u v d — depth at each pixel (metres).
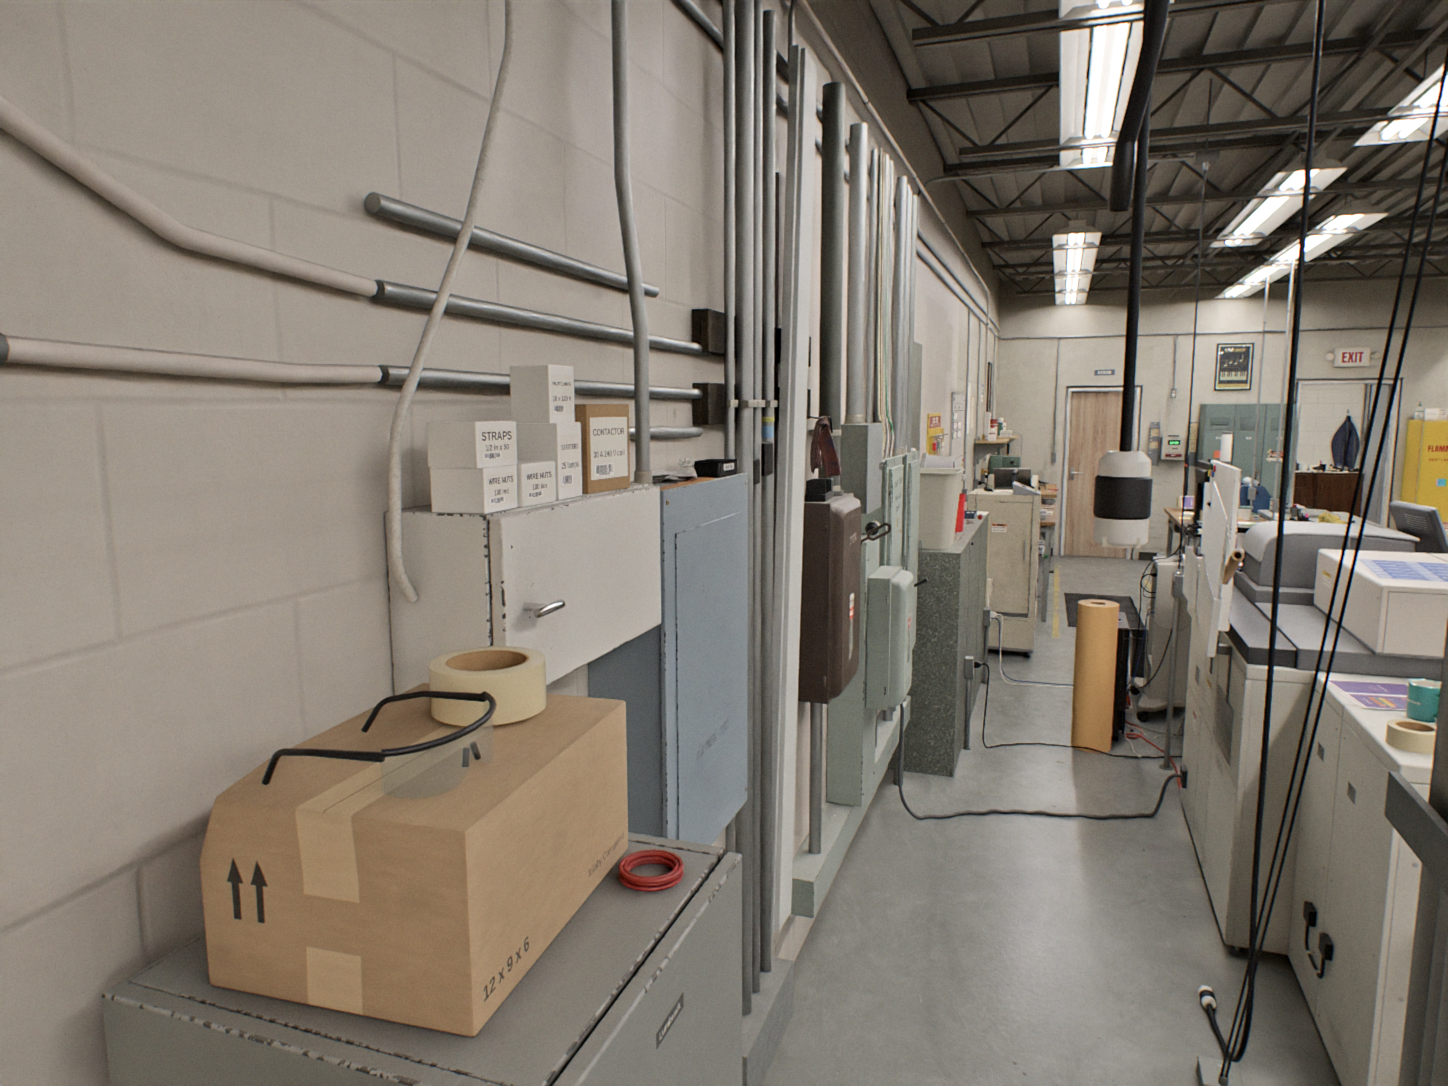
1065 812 4.282
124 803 0.824
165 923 0.868
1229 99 4.634
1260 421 10.214
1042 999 2.935
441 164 1.199
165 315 0.841
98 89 0.774
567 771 0.828
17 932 0.742
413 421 1.170
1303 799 2.979
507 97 1.332
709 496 1.742
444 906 0.679
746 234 2.128
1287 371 10.456
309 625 1.020
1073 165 4.726
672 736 1.622
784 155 2.625
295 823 0.706
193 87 0.857
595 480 1.346
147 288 0.823
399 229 1.130
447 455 1.090
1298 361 10.408
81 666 0.782
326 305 1.023
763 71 2.259
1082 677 5.002
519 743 0.844
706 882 0.918
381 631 1.131
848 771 3.346
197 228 0.868
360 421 1.081
